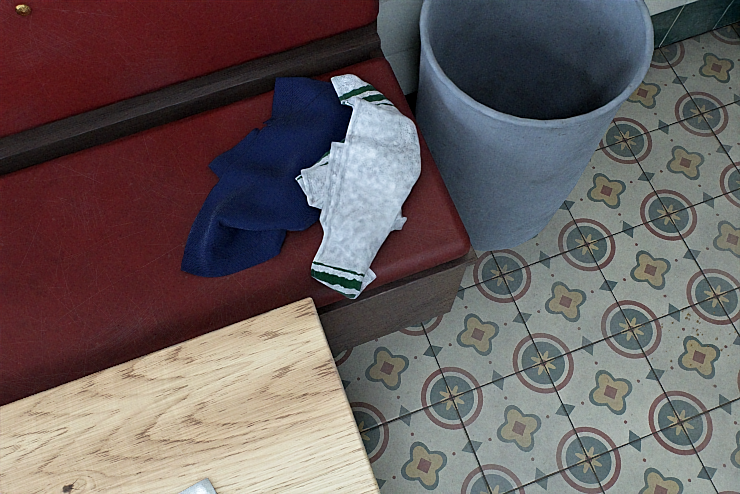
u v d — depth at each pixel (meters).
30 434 0.583
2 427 0.586
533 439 1.288
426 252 0.915
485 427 1.297
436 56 1.193
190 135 0.985
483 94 1.408
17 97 0.869
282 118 0.978
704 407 1.306
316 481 0.566
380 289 0.942
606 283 1.401
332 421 0.584
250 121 0.992
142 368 0.603
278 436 0.580
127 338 0.874
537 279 1.406
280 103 0.999
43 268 0.911
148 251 0.919
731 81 1.580
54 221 0.937
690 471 1.264
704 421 1.297
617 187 1.482
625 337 1.359
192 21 0.860
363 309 1.061
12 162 1.044
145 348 0.869
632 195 1.475
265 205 0.915
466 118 0.965
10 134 0.931
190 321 0.882
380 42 1.104
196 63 0.932
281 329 0.615
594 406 1.309
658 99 1.564
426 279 0.954
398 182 0.908
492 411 1.308
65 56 0.836
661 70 1.593
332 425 0.583
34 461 0.575
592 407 1.309
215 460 0.574
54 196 0.951
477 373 1.336
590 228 1.447
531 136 0.945
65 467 0.573
